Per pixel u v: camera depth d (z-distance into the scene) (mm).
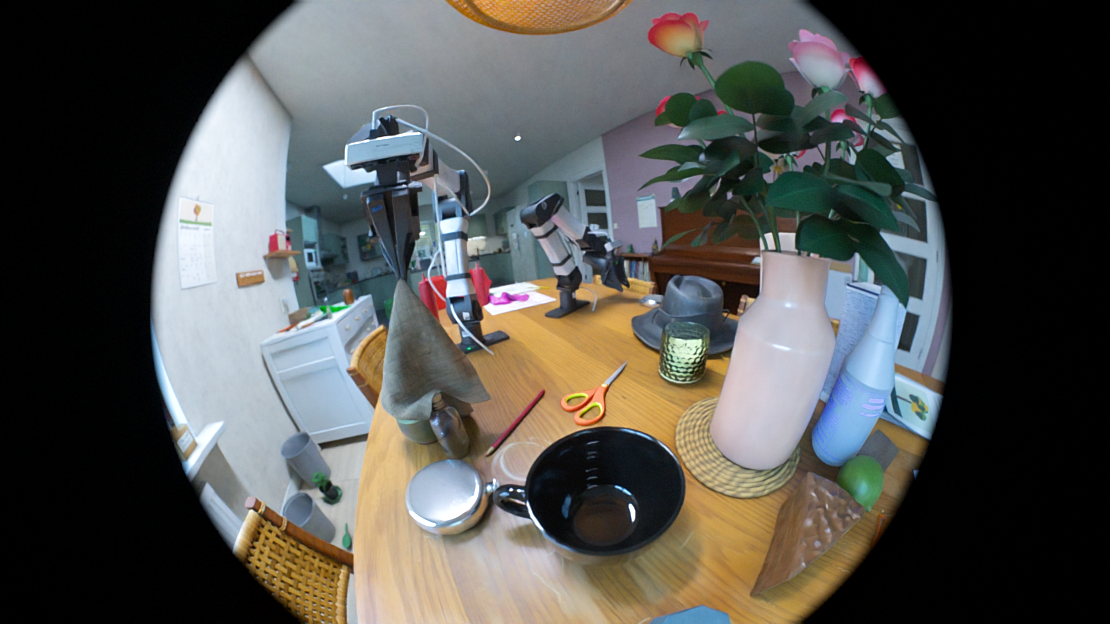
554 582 110
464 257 559
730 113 106
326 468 751
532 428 318
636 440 184
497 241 7385
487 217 7051
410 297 263
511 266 5931
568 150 3671
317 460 703
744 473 164
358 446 1042
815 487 71
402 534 142
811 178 72
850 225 70
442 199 539
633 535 140
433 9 507
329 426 958
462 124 2231
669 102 124
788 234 314
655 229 2794
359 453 987
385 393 242
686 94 119
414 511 155
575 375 448
